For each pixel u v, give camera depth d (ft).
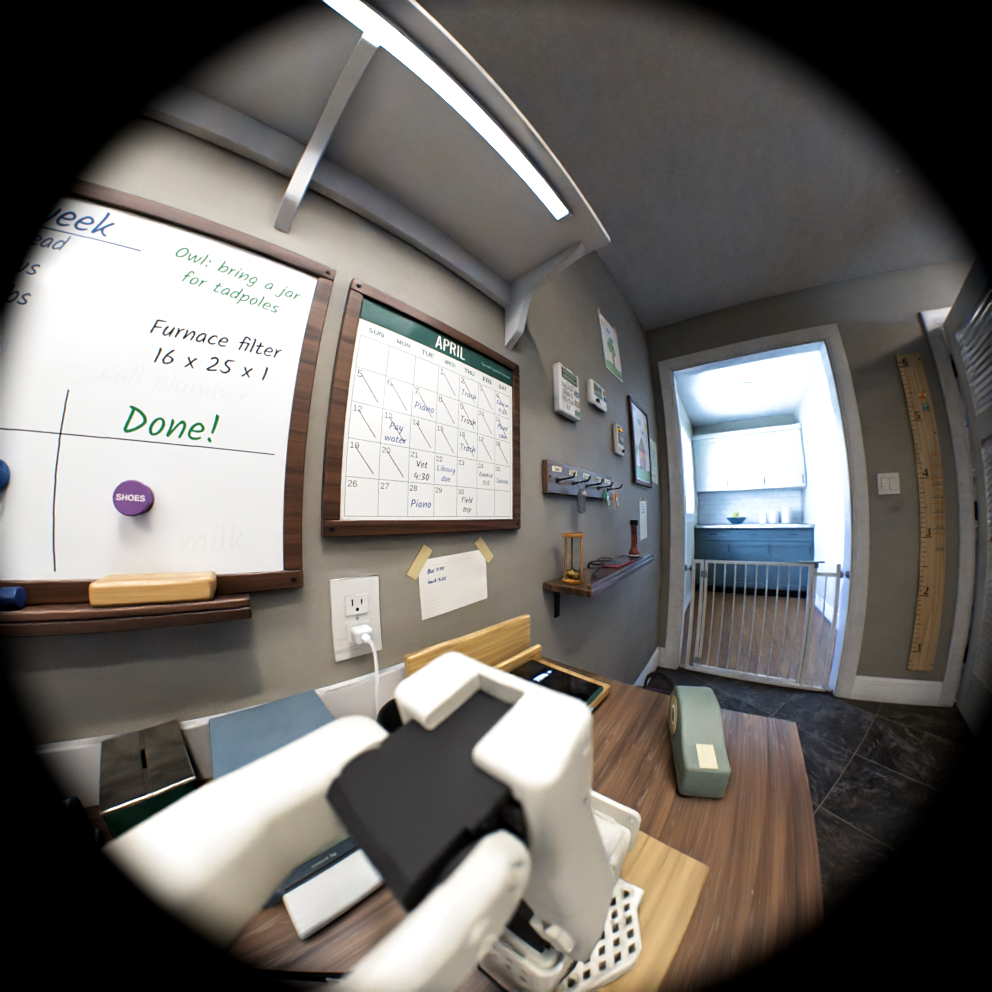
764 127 1.537
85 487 0.460
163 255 0.551
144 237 0.488
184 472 0.690
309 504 1.047
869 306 2.932
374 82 0.619
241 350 0.810
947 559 2.220
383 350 1.265
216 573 0.752
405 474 1.355
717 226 3.044
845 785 1.675
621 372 4.140
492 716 0.200
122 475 0.544
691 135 1.899
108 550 0.505
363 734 0.187
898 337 2.666
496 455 1.853
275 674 0.880
